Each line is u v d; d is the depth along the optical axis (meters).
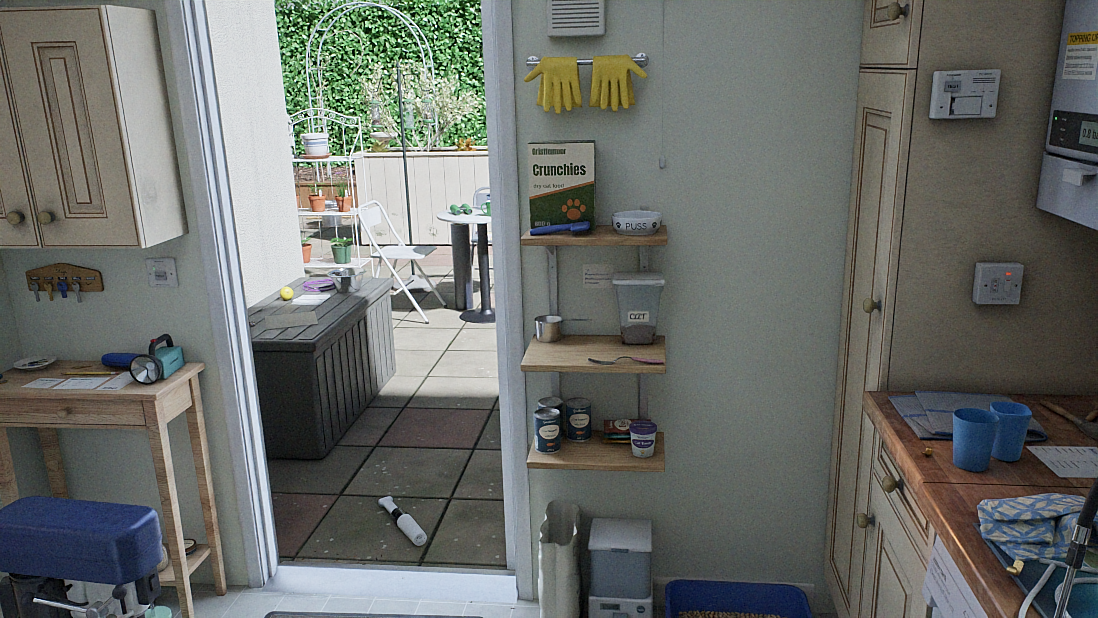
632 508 2.619
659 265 2.395
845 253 2.306
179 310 2.609
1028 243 1.832
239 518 2.778
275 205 4.505
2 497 2.556
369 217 5.867
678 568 2.659
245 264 4.179
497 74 2.299
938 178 1.816
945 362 1.925
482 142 10.623
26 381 2.502
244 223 4.166
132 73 2.258
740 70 2.224
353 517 3.283
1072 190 1.646
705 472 2.557
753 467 2.534
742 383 2.465
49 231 2.322
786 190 2.296
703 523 2.606
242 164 4.143
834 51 2.185
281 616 2.688
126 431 2.753
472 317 5.826
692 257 2.378
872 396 1.929
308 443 3.737
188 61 2.379
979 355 1.912
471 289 6.060
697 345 2.448
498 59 2.277
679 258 2.383
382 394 4.522
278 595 2.806
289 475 3.642
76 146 2.245
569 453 2.396
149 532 1.976
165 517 2.510
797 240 2.331
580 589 2.594
